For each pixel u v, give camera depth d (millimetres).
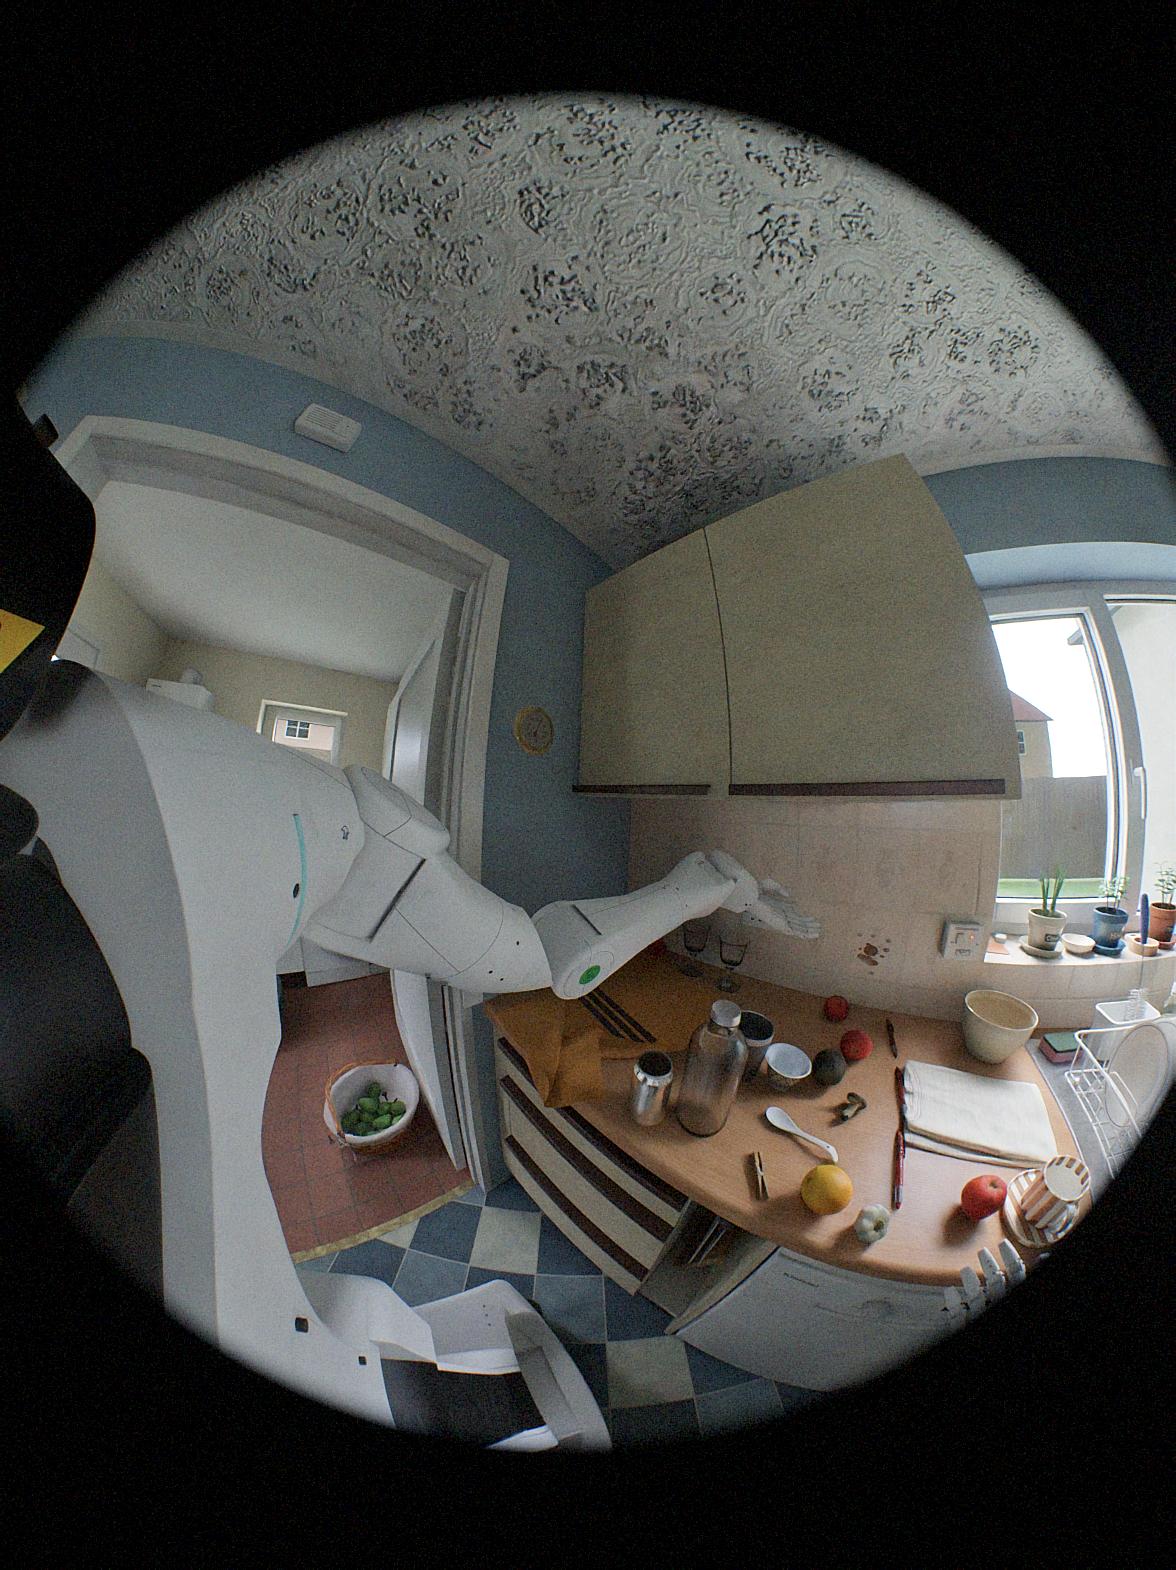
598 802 918
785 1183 149
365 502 402
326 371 244
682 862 472
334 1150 459
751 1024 405
